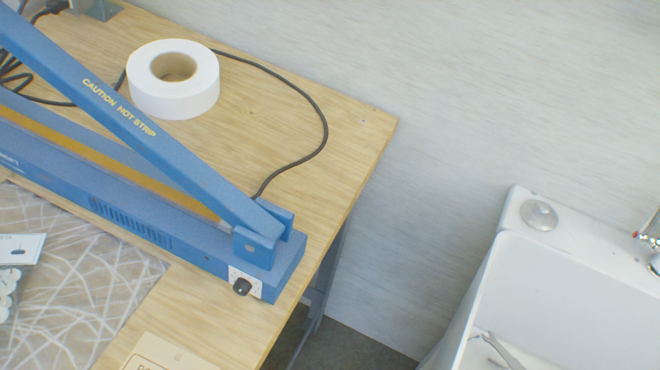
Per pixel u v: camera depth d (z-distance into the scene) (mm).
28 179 844
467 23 869
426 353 1646
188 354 711
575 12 785
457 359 809
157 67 991
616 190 960
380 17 930
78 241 790
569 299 1014
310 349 1681
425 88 990
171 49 990
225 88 1024
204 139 941
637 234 929
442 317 1475
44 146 814
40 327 707
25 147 809
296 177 916
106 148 827
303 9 988
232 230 765
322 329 1726
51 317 717
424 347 1626
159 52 981
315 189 906
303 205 883
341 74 1053
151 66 967
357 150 972
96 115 683
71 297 737
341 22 972
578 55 826
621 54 797
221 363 710
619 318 991
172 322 735
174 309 747
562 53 835
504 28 848
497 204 1107
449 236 1237
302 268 812
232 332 738
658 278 945
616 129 881
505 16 834
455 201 1153
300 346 1490
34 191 832
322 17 982
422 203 1202
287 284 793
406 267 1390
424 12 889
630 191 949
